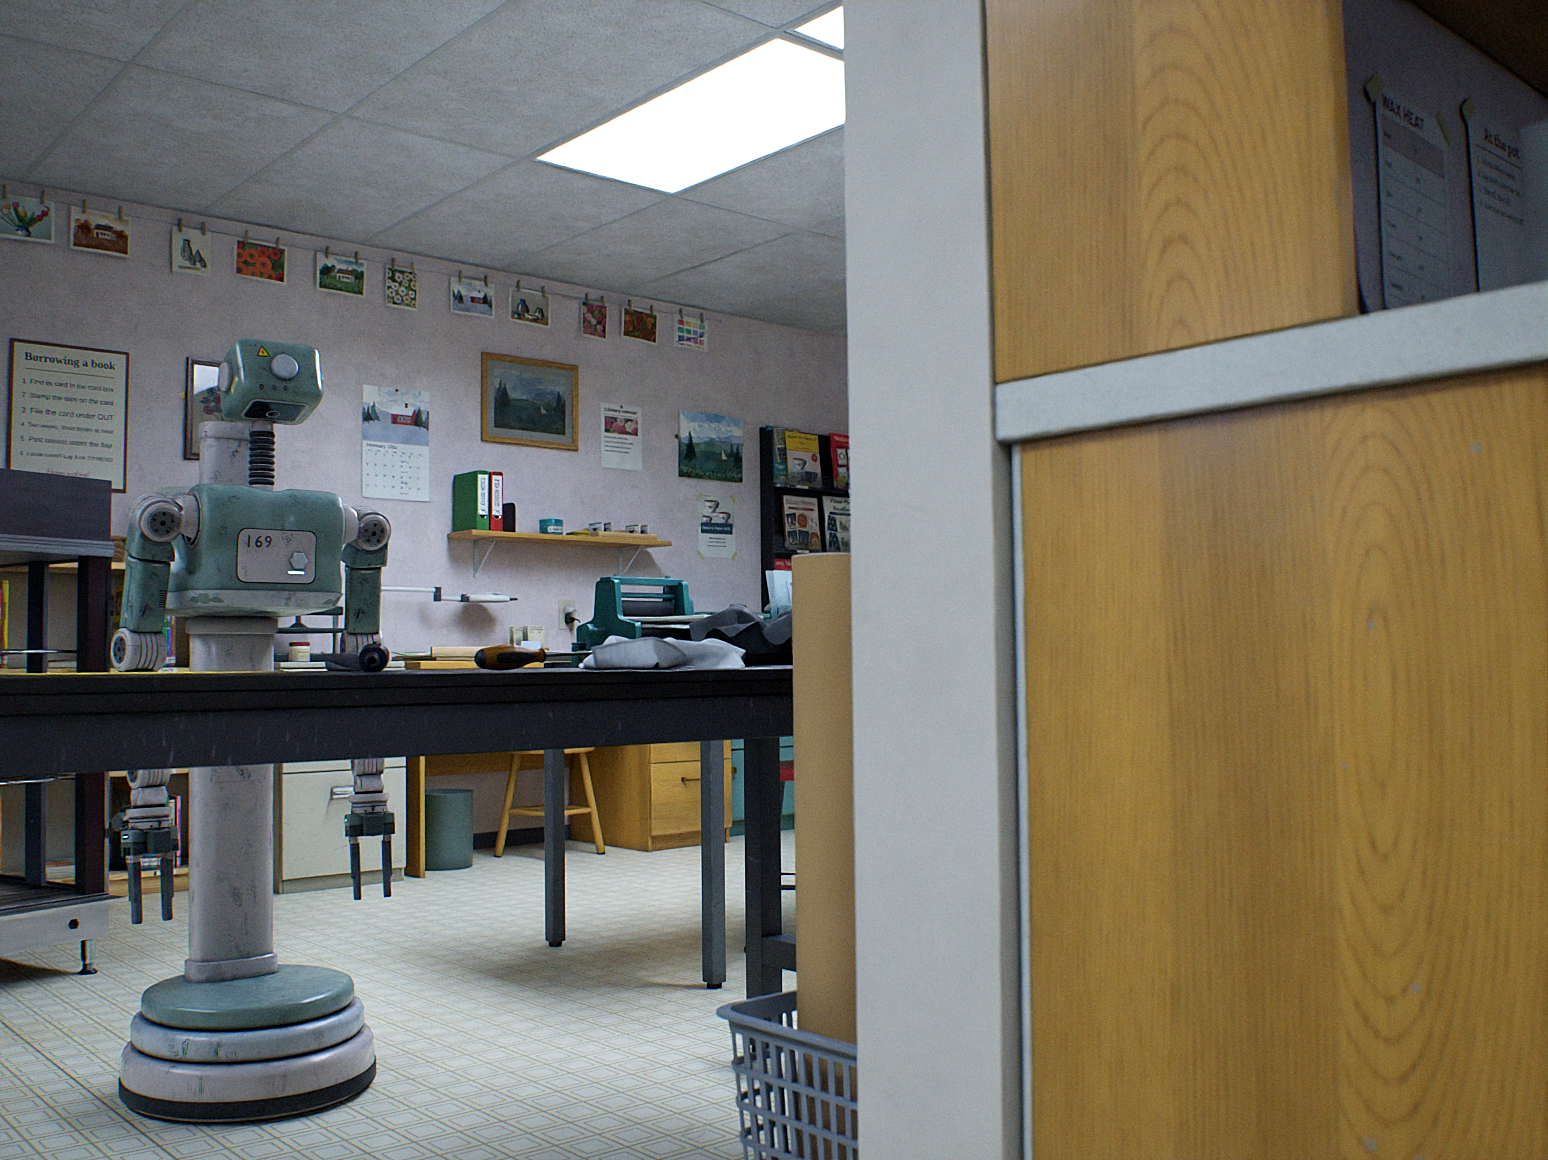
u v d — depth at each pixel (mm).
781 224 5266
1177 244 792
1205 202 779
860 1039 955
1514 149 1484
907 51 950
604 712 1484
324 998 2363
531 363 5896
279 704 1255
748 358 6701
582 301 6079
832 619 1253
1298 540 743
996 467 889
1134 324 812
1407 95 1324
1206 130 779
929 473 924
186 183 4699
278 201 4908
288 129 4242
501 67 3829
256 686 1241
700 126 4293
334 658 1884
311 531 2420
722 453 6541
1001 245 888
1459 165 1395
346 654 1885
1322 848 727
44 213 4661
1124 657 823
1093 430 846
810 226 5300
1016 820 884
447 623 5599
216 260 5060
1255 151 757
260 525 2366
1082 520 848
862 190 978
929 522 923
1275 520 753
